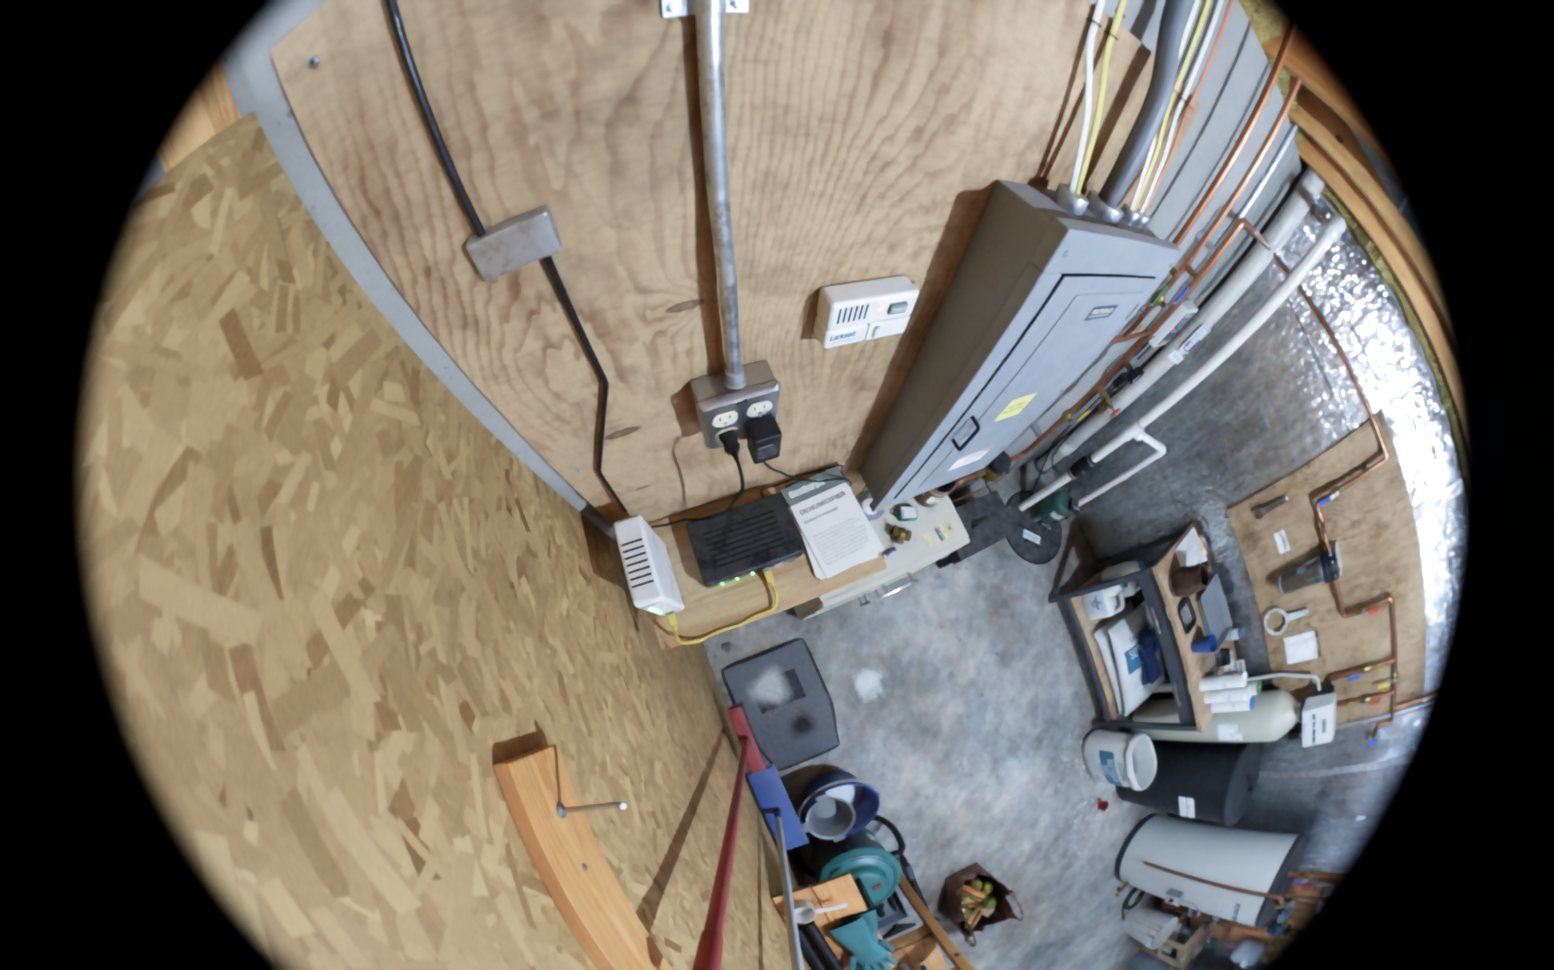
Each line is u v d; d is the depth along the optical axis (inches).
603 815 12.66
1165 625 43.30
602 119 7.06
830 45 6.57
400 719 5.86
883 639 70.88
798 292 16.10
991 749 61.03
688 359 17.55
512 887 5.58
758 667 68.12
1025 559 77.97
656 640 37.06
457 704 8.34
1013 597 74.15
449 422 13.00
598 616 24.15
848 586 46.23
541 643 15.38
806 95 8.10
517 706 11.39
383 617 6.81
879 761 61.11
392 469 8.85
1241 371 31.95
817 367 21.79
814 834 46.75
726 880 14.20
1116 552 70.37
